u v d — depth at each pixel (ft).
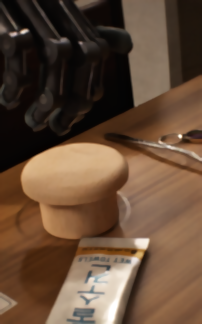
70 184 1.888
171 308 1.660
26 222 2.108
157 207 2.109
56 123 1.598
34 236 2.029
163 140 2.548
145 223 2.032
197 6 7.819
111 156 2.018
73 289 1.701
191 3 7.751
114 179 1.917
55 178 1.925
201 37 8.009
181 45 7.864
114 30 1.678
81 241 1.933
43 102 1.514
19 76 1.466
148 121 2.724
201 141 2.492
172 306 1.667
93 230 1.981
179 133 2.590
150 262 1.848
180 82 6.660
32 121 1.551
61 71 1.501
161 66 6.605
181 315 1.632
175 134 2.559
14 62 1.460
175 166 2.346
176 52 6.506
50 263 1.892
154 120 2.727
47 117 1.550
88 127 2.967
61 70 1.501
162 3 6.255
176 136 2.568
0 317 1.694
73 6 1.647
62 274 1.839
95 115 2.985
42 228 2.066
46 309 1.707
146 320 1.629
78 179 1.906
